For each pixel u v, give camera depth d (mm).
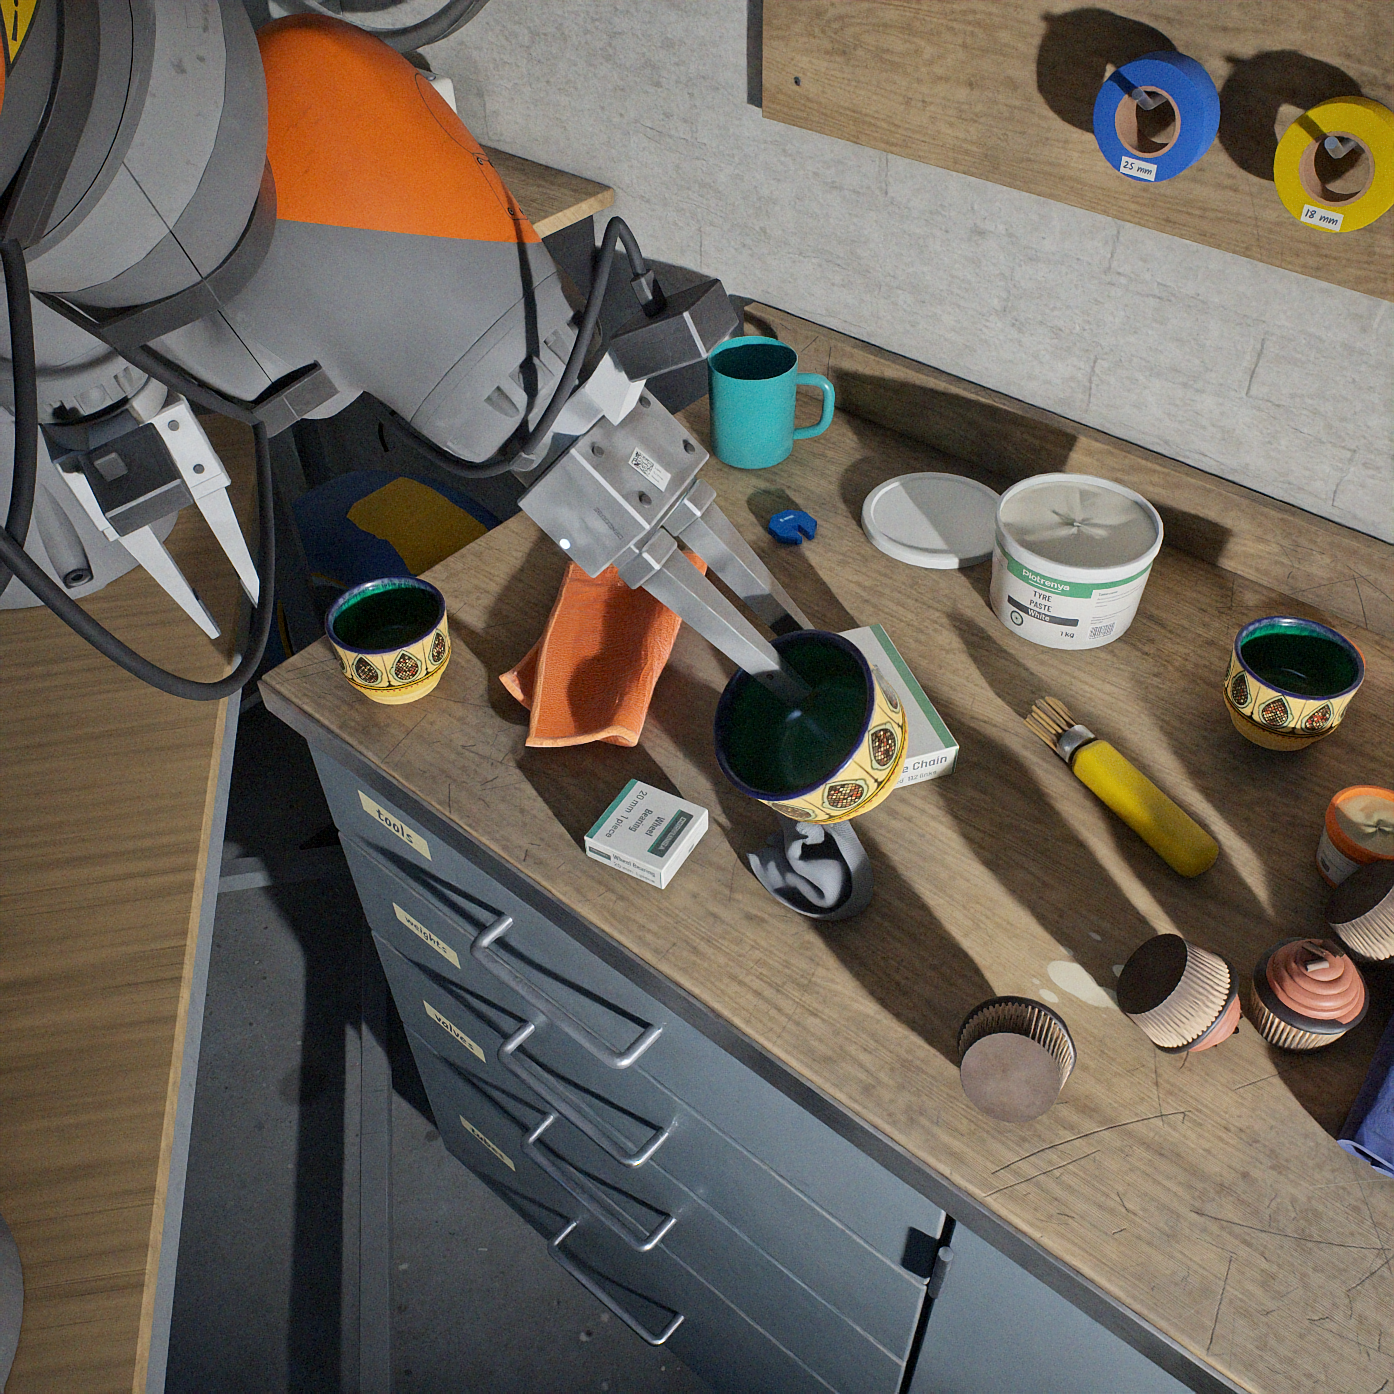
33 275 412
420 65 1436
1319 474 1000
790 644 647
